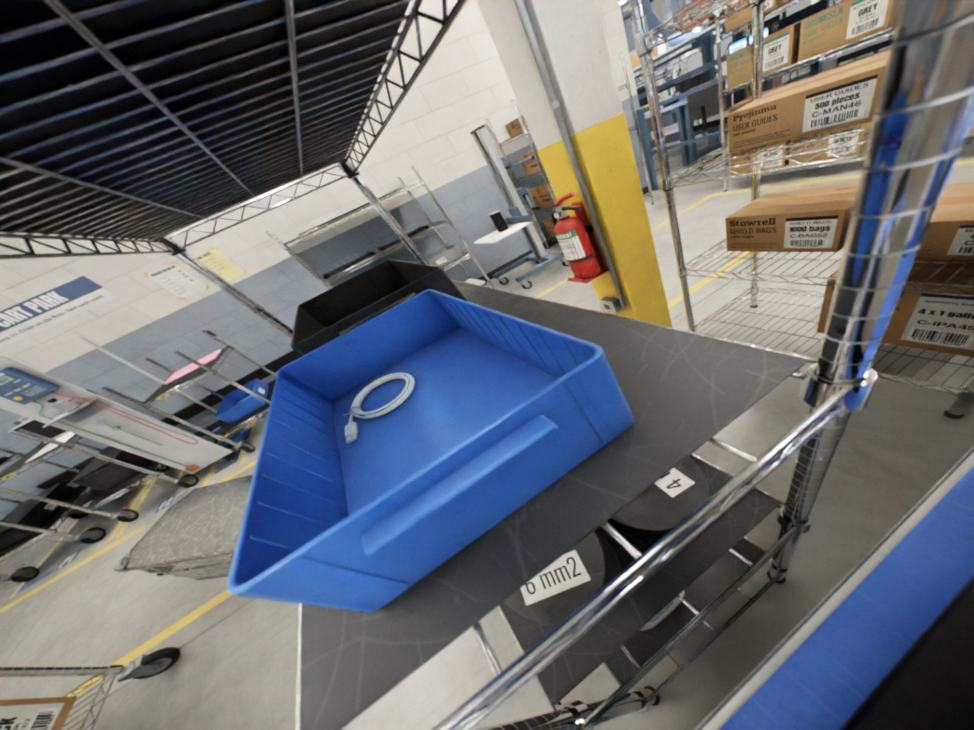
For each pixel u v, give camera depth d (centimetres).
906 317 91.7
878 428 94.4
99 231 44.2
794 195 101.6
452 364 44.1
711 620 75.3
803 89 74.1
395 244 260.1
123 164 30.2
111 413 192.7
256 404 229.1
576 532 20.9
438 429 33.6
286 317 284.5
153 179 36.5
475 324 42.6
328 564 17.0
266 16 20.5
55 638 155.5
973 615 17.4
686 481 45.9
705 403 25.0
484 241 273.0
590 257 122.5
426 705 82.5
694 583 70.4
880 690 16.7
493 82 275.4
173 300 245.0
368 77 35.8
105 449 232.9
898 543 21.5
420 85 254.1
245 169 47.8
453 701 81.1
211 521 132.8
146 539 140.5
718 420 23.5
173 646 126.1
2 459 209.6
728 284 180.6
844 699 17.4
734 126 87.3
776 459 21.9
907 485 81.5
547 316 47.2
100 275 221.8
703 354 29.3
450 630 19.1
